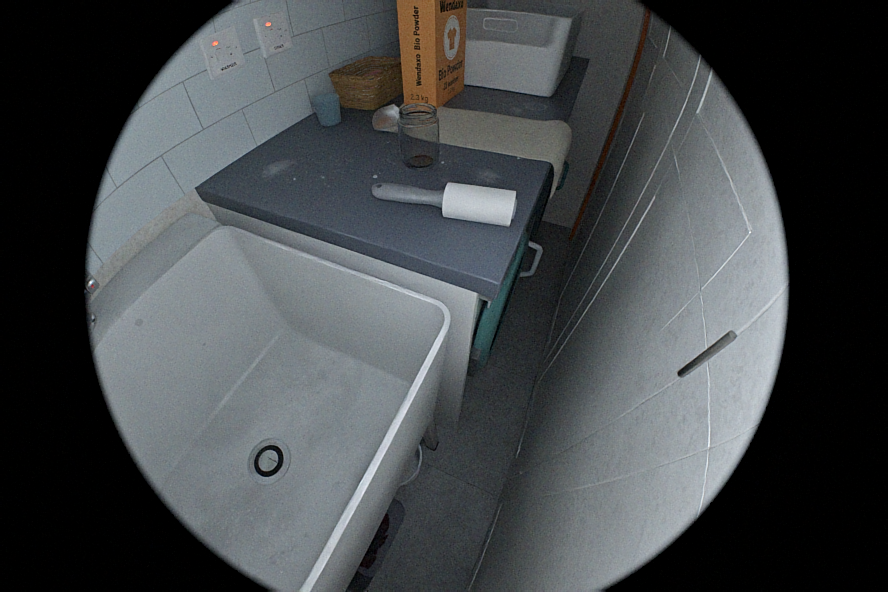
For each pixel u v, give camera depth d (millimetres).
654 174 513
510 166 567
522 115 727
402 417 312
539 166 567
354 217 476
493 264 407
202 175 561
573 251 1495
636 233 538
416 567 836
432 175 550
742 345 179
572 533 332
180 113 474
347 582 410
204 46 447
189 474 520
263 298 653
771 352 145
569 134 673
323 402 625
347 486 524
